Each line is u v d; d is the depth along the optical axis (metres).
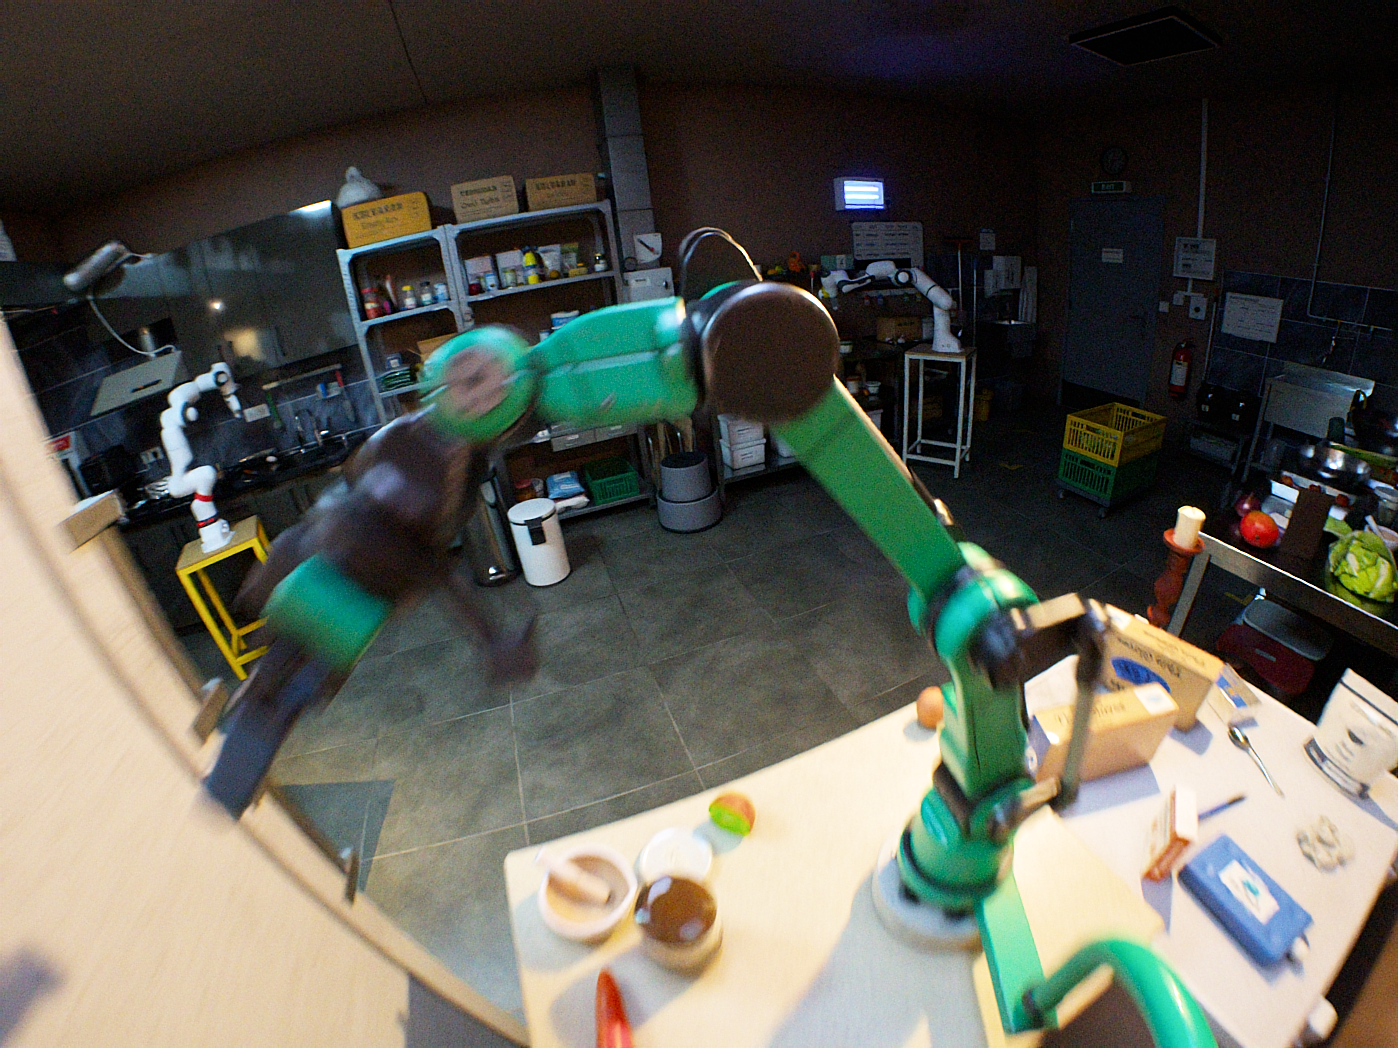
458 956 1.122
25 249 1.661
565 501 3.409
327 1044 0.342
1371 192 1.748
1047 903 0.411
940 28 2.129
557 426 3.297
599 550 3.172
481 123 2.685
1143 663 0.663
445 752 1.828
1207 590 2.012
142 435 2.550
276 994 0.320
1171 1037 0.129
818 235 3.708
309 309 2.494
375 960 0.501
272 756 0.139
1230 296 2.846
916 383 4.022
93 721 0.259
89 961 0.179
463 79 2.300
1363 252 1.905
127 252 1.995
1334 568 0.795
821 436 0.225
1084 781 0.595
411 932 1.176
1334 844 0.378
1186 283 3.166
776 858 0.526
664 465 3.174
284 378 2.830
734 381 0.176
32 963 0.147
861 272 3.925
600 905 0.483
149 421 2.544
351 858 0.560
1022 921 0.341
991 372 4.805
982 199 4.043
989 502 3.134
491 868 1.385
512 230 3.022
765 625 2.365
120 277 1.970
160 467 2.656
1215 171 2.620
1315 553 0.875
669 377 0.176
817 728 1.793
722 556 2.952
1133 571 2.267
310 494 2.642
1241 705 0.581
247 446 2.877
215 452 2.800
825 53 2.566
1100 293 3.964
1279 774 0.496
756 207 3.477
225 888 0.328
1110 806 0.552
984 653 0.243
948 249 4.125
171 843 0.291
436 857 1.414
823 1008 0.370
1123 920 0.369
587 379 0.176
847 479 0.236
